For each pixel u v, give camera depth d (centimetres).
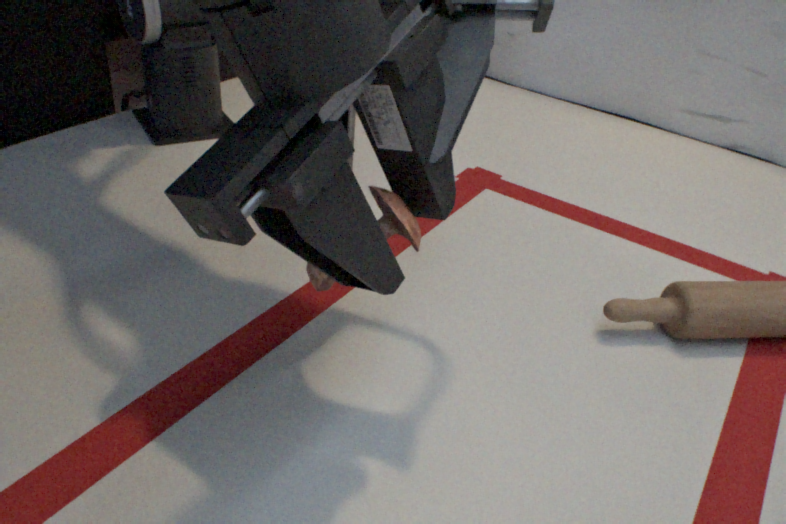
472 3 28.0
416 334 43.4
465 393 39.3
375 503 32.4
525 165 67.9
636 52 79.2
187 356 39.5
